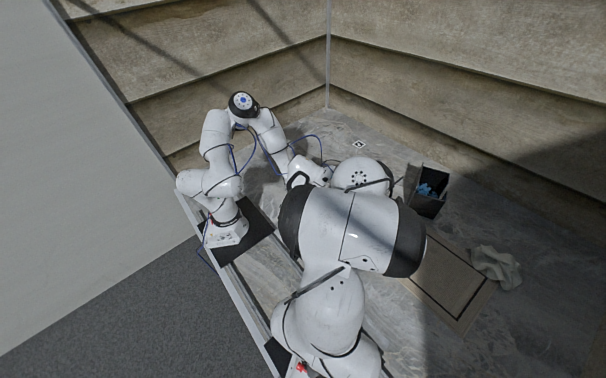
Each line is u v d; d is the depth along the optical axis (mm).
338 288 291
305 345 383
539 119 890
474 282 886
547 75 814
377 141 1513
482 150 1111
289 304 500
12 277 1372
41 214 1289
